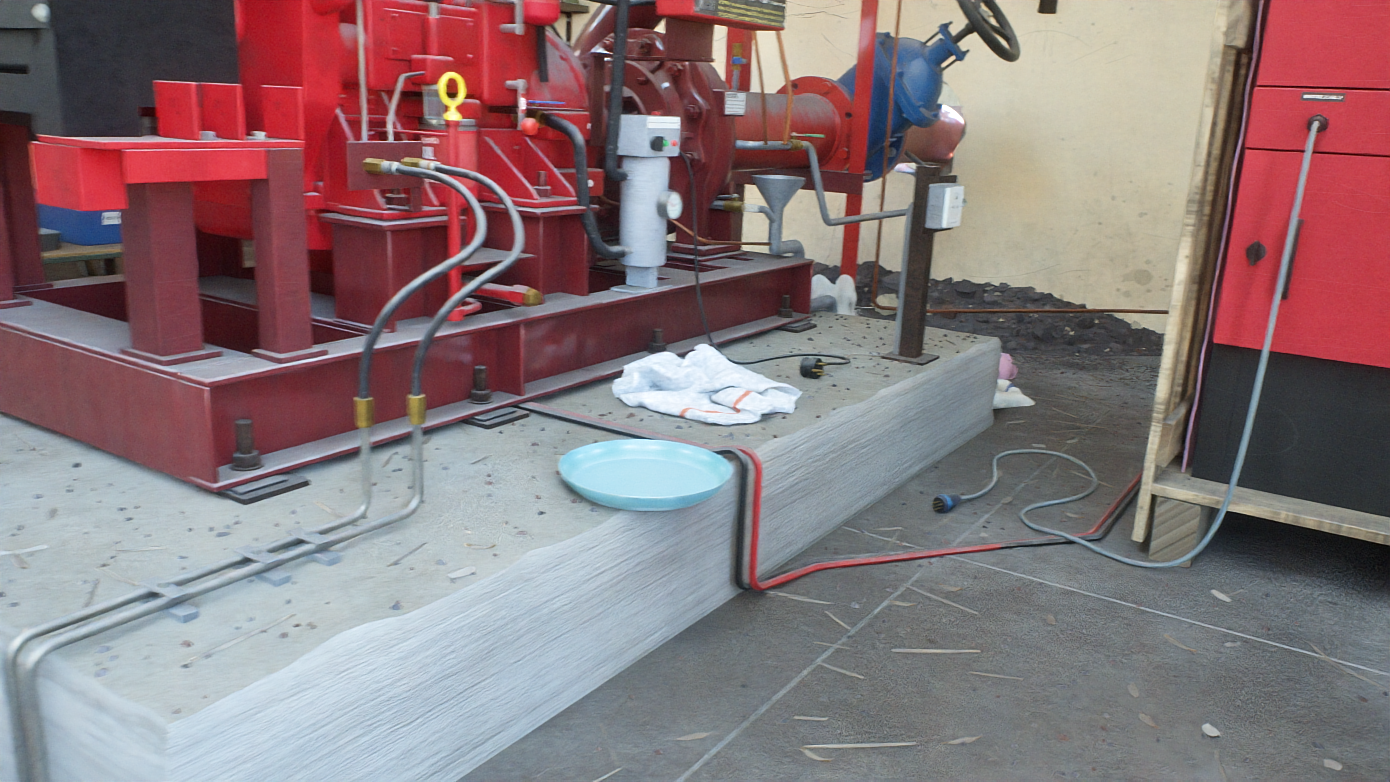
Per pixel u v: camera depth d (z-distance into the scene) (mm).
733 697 1412
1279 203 1756
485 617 1210
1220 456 1910
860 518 2054
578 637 1368
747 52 3394
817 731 1344
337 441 1568
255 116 1589
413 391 1313
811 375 2151
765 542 1770
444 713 1182
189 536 1282
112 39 1269
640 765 1258
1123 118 3693
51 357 1544
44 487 1412
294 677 1009
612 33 2602
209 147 1310
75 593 1128
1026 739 1348
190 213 1401
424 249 1751
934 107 3347
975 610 1694
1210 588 1816
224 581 1130
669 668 1477
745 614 1644
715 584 1652
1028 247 3954
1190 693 1476
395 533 1318
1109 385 3187
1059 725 1383
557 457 1624
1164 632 1650
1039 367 3376
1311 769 1313
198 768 930
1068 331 3716
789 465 1791
